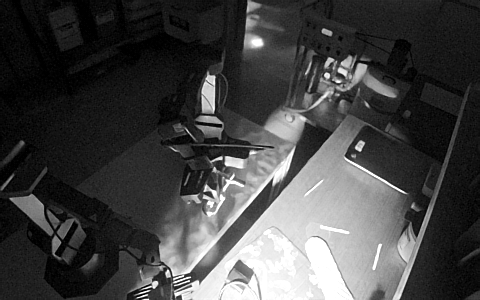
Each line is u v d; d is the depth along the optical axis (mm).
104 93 2698
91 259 715
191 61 692
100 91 2716
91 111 2515
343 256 876
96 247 735
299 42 2056
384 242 915
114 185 965
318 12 4450
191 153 538
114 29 2709
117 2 2571
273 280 813
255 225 932
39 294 710
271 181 2133
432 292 463
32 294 708
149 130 2401
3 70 2529
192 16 2727
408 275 471
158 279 556
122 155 1057
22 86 2578
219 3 2874
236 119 1233
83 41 2530
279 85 2967
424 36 1974
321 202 1008
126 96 2686
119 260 795
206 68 680
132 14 2886
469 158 695
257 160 1086
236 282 763
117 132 2360
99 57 2793
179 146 528
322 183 1065
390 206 1013
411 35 2027
